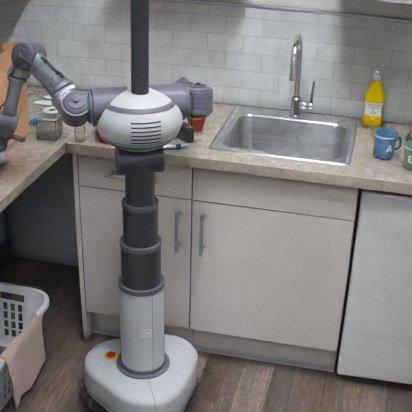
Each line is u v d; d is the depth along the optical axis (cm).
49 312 334.8
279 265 278.7
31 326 278.6
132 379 254.7
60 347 311.9
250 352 307.3
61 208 358.7
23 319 306.7
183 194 275.4
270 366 304.6
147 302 243.4
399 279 269.0
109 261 296.4
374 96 291.5
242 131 306.3
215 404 282.9
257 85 310.6
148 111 211.5
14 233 372.2
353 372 291.5
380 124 297.0
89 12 313.9
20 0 318.7
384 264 267.9
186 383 256.1
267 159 263.6
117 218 286.8
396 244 263.3
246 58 306.7
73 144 272.8
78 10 314.6
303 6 292.3
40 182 355.2
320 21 292.6
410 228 259.4
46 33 322.7
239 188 269.0
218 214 275.5
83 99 214.7
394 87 296.8
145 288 242.0
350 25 290.3
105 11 312.0
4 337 311.9
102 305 306.8
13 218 368.3
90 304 308.1
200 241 277.2
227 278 286.6
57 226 363.8
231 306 291.7
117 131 212.1
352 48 294.2
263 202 269.1
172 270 291.0
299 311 285.3
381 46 290.9
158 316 248.7
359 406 282.6
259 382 295.2
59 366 300.4
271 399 286.1
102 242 293.2
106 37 317.1
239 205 271.9
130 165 223.9
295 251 274.5
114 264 296.4
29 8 319.4
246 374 299.7
